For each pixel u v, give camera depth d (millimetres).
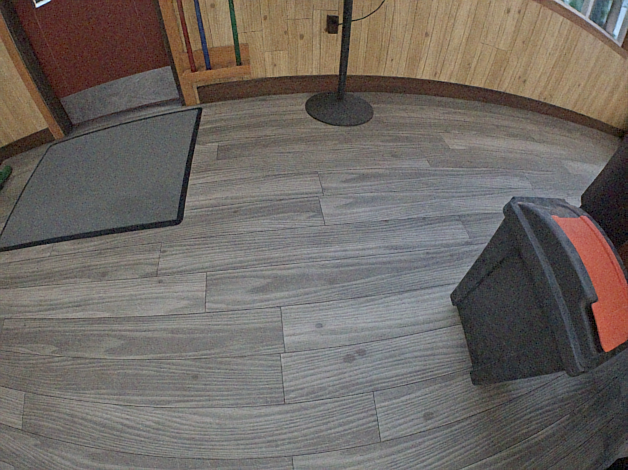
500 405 653
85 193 1240
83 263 1020
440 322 824
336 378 763
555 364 381
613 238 390
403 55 1393
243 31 1263
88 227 1115
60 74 1305
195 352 823
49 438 652
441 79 1513
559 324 372
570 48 1058
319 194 1137
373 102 1539
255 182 1192
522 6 941
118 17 1118
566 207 479
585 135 1513
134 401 740
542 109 1576
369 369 769
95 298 933
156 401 742
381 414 696
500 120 1487
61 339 847
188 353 822
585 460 456
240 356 813
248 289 930
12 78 1138
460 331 801
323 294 906
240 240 1035
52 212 1193
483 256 662
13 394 721
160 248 1036
